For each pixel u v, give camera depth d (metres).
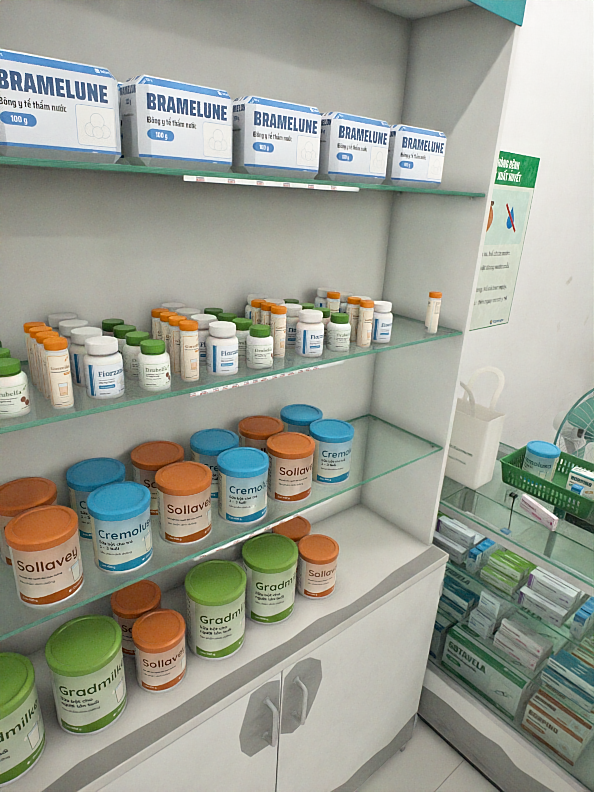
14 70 0.566
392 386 1.495
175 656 1.012
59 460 1.002
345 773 1.499
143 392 1.073
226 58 0.967
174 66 0.912
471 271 1.233
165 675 1.012
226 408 1.226
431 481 1.453
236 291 1.143
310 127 0.835
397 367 1.467
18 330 0.883
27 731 0.852
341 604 1.275
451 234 1.254
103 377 0.743
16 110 0.579
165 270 1.021
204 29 0.925
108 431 1.049
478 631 1.638
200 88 0.712
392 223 1.382
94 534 0.862
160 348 0.786
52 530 0.786
